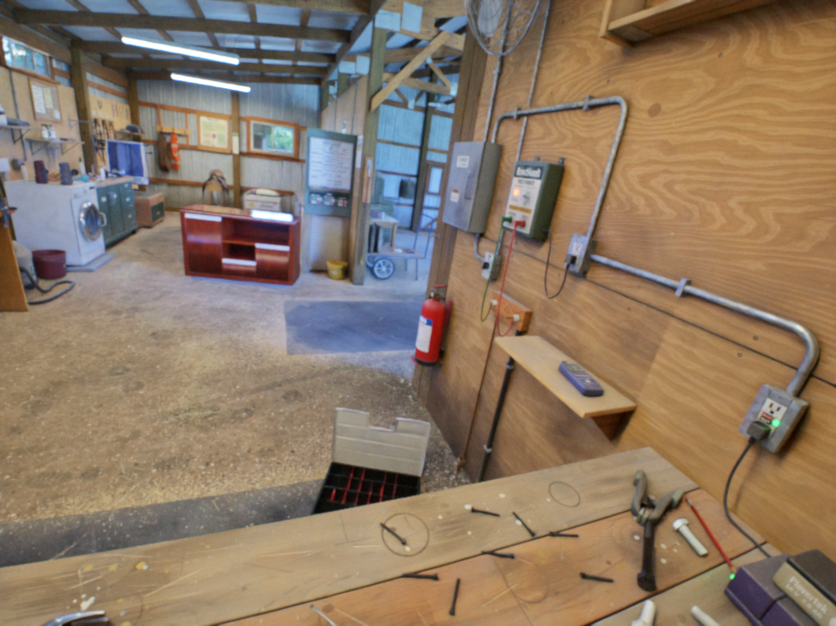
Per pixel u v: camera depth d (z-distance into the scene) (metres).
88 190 3.984
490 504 0.697
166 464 1.741
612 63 1.086
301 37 4.546
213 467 1.768
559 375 1.122
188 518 1.502
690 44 0.873
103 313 3.079
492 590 0.545
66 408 1.981
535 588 0.556
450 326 2.118
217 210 3.965
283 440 2.007
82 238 3.877
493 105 1.691
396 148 8.902
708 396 0.847
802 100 0.679
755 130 0.754
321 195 4.588
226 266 4.085
